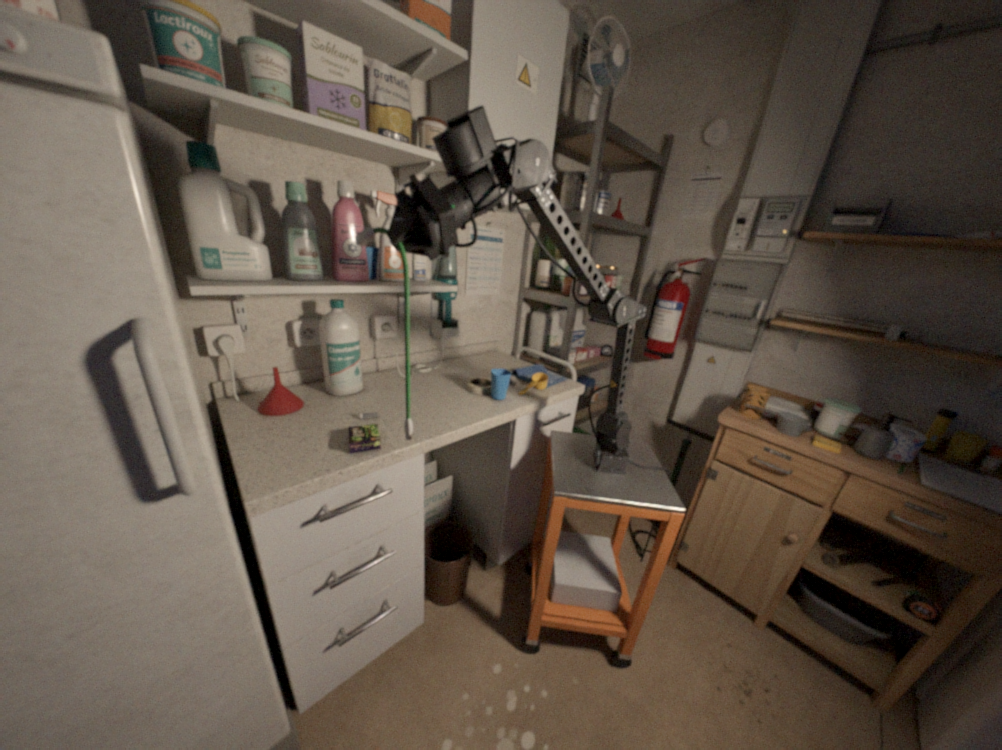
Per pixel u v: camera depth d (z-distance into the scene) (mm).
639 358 1971
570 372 1660
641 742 1006
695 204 1612
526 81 1101
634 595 1463
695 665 1221
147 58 705
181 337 464
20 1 330
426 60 918
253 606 660
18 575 418
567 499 939
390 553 897
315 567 796
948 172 1070
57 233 358
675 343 1710
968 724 915
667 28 1560
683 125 1590
